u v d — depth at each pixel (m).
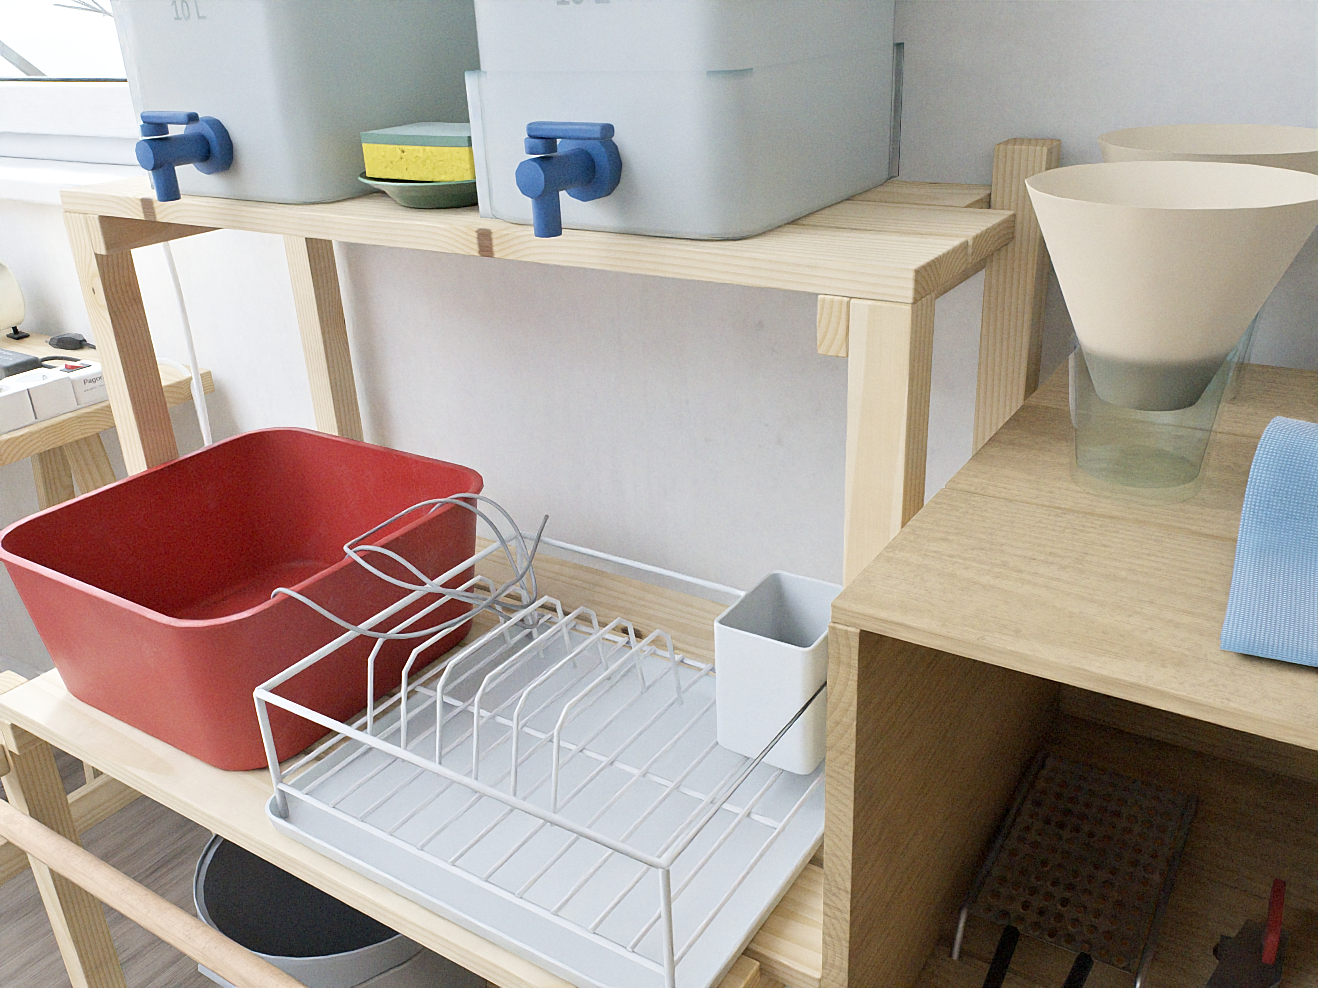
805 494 0.959
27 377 1.221
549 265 1.021
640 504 1.065
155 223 0.954
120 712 0.879
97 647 0.844
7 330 1.549
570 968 0.626
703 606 1.019
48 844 0.840
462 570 0.876
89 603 0.815
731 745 0.755
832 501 0.946
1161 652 0.416
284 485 1.099
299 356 1.265
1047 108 0.743
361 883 0.719
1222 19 0.672
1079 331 0.520
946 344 0.841
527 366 1.080
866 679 0.473
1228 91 0.683
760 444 0.965
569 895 0.648
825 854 0.510
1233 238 0.448
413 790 0.794
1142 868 0.676
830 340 0.589
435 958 1.014
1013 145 0.713
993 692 0.673
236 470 1.072
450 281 1.095
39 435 1.183
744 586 1.032
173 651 0.774
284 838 0.761
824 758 0.807
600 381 1.037
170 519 1.020
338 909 1.227
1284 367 0.697
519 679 0.917
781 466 0.962
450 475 0.982
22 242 1.497
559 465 1.105
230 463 1.066
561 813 0.765
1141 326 0.486
